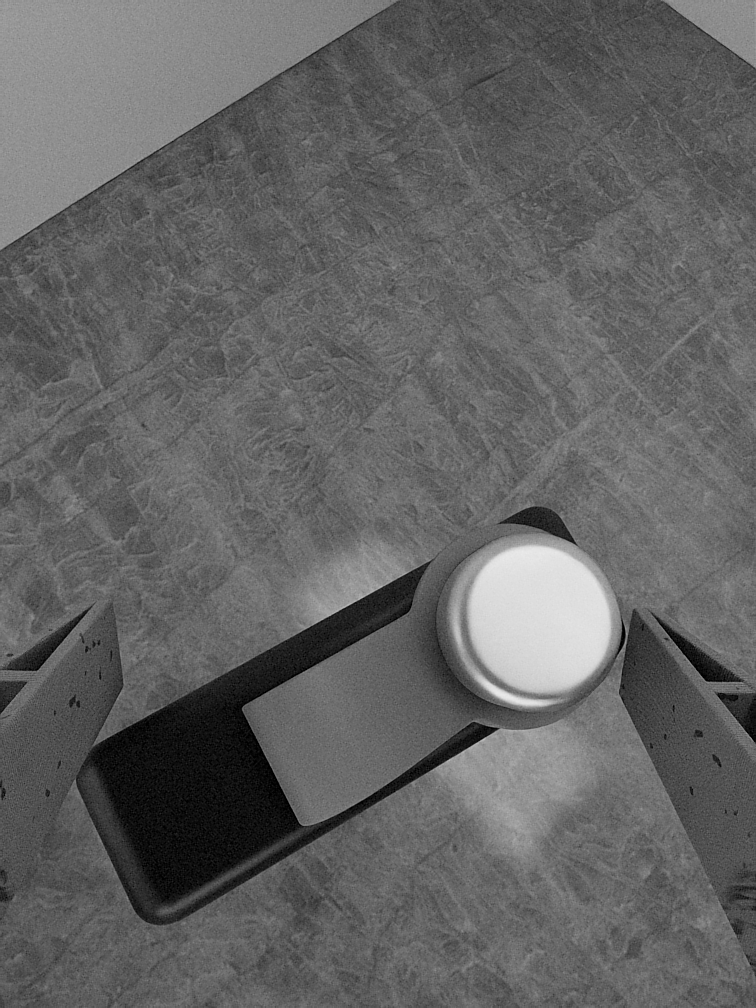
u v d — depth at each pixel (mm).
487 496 397
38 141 393
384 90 490
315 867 331
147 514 380
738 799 79
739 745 79
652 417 420
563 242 458
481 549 93
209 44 428
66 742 95
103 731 344
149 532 377
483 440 408
